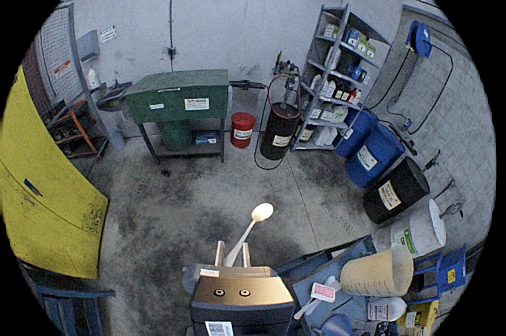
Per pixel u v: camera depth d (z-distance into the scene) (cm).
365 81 121.2
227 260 19.0
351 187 177.2
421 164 99.4
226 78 108.0
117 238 96.0
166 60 115.5
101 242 86.7
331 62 100.4
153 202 129.5
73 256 42.7
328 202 157.3
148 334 45.7
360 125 166.0
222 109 115.0
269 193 156.5
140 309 60.8
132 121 163.6
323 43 117.4
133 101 88.7
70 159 132.9
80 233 60.2
